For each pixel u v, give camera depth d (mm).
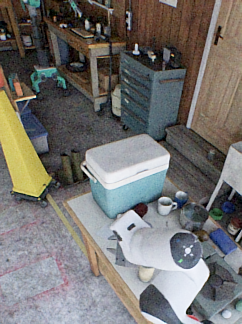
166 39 2360
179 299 455
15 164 1957
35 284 1888
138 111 2709
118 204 1194
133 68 2375
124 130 3218
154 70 2216
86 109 3403
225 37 1897
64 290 1902
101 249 1169
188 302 474
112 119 3337
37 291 1861
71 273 1988
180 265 406
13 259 1970
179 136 2686
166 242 403
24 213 2236
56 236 2154
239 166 1878
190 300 478
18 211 2238
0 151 2661
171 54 2241
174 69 2284
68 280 1952
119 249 593
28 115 2669
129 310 1738
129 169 1042
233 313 1096
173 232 410
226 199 2753
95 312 1851
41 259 2011
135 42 2725
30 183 2113
